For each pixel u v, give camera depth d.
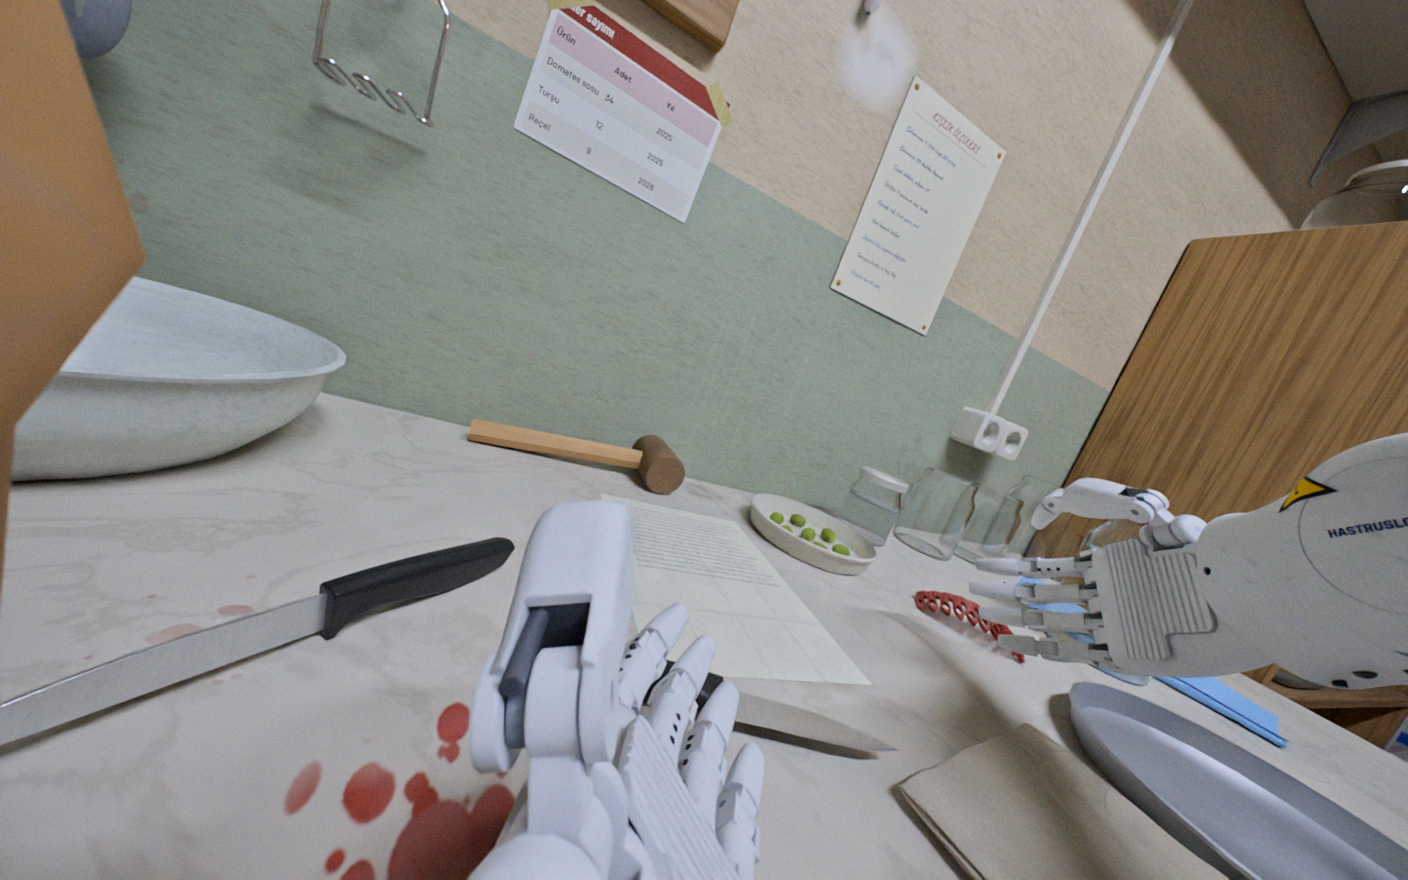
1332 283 0.696
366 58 0.403
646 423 0.593
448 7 0.412
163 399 0.216
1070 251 0.753
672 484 0.516
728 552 0.424
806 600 0.385
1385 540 0.150
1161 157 0.781
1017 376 0.812
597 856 0.054
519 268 0.491
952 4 0.575
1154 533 0.262
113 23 0.313
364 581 0.193
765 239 0.578
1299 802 0.330
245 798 0.130
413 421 0.466
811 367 0.656
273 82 0.388
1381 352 0.640
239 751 0.141
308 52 0.390
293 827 0.128
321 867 0.122
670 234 0.536
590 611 0.065
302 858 0.122
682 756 0.150
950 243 0.676
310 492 0.285
